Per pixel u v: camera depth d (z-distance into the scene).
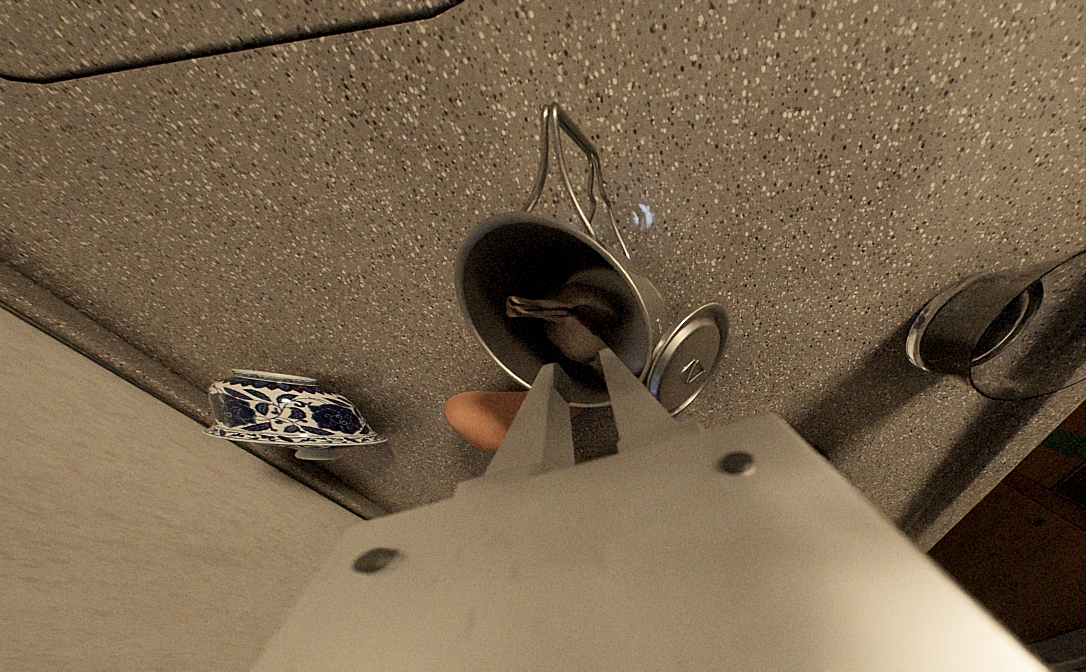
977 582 1.239
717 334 0.193
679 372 0.191
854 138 0.146
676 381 0.198
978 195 0.159
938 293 0.194
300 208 0.174
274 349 0.241
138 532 0.250
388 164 0.159
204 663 0.280
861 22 0.122
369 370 0.253
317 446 0.250
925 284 0.191
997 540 1.142
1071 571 0.896
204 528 0.282
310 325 0.225
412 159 0.157
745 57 0.130
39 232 0.187
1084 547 0.861
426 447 0.321
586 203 0.167
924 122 0.141
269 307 0.217
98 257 0.196
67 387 0.224
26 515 0.210
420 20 0.126
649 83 0.136
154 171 0.164
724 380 0.248
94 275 0.205
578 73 0.134
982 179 0.155
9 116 0.151
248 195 0.170
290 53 0.133
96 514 0.234
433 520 0.054
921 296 0.196
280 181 0.165
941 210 0.164
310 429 0.239
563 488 0.053
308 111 0.146
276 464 0.325
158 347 0.244
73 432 0.226
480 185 0.163
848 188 0.159
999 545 1.134
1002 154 0.148
